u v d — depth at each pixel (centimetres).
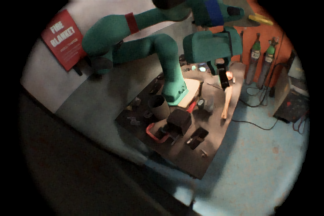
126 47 45.5
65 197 15.2
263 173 85.7
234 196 85.1
